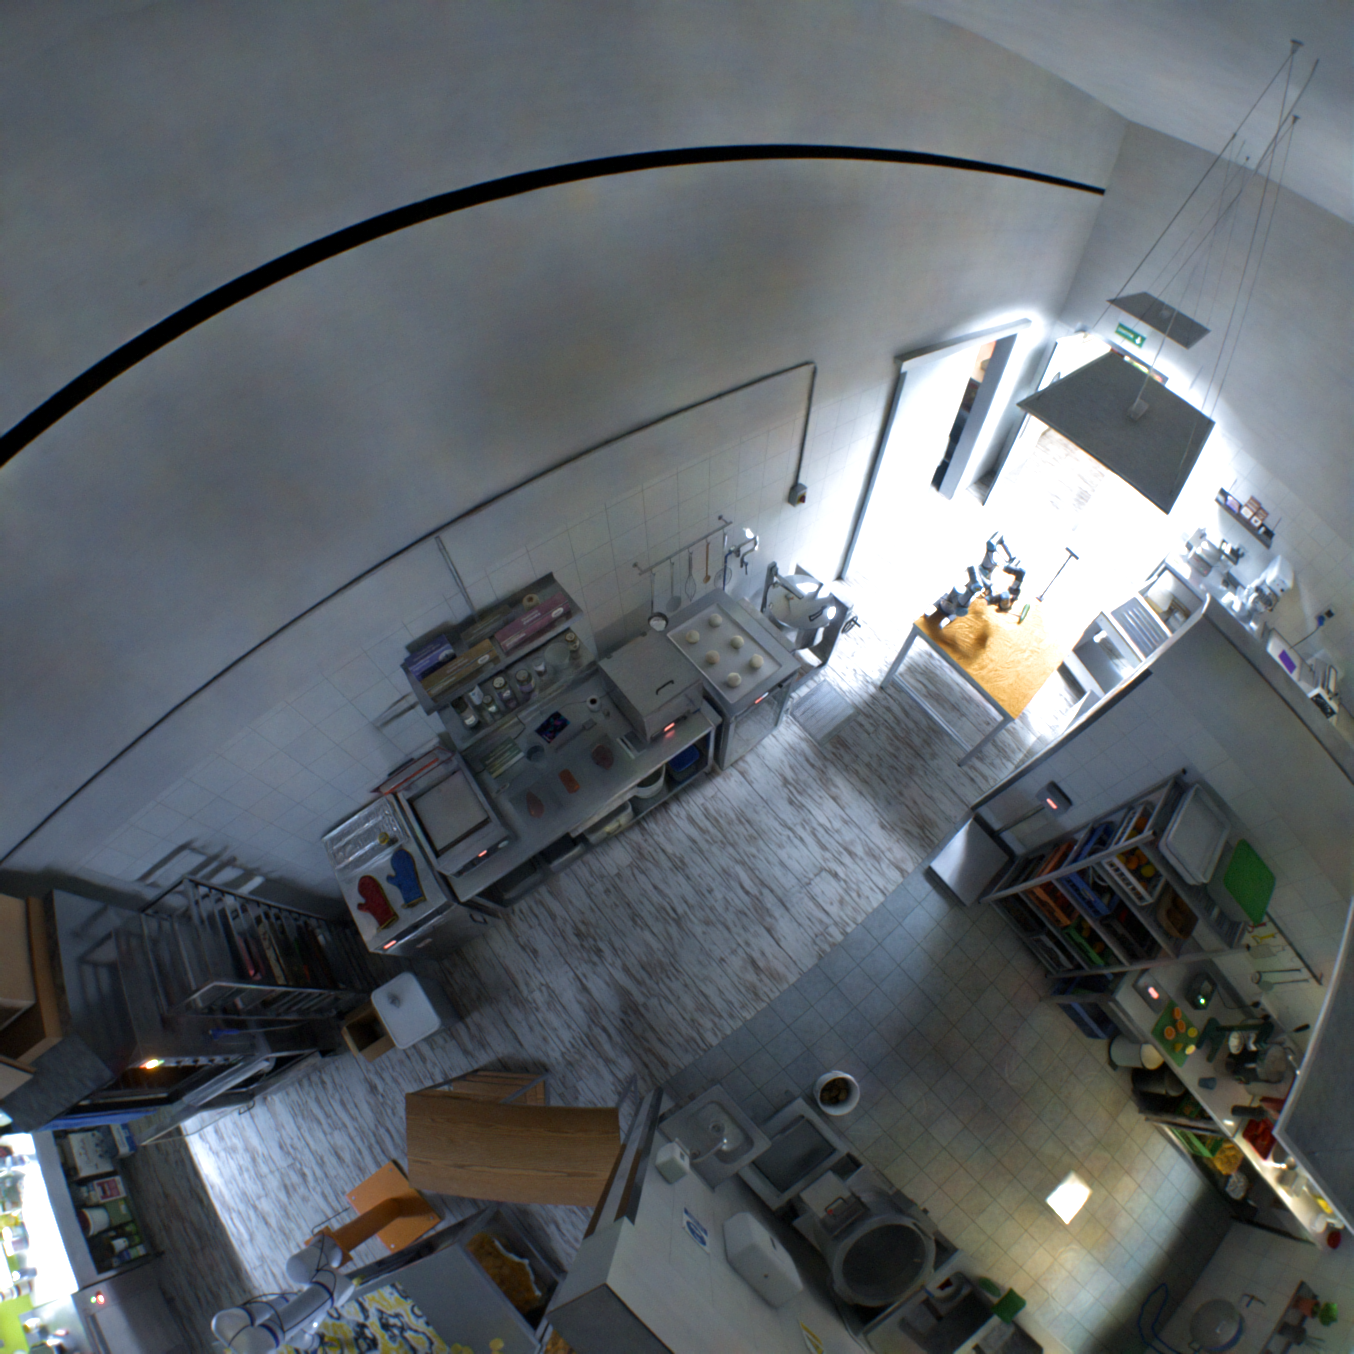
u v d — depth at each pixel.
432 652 2.110
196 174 0.609
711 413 2.317
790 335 2.221
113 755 1.366
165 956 1.647
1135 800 2.194
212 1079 1.806
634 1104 2.688
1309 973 1.434
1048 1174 2.178
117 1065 1.110
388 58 0.662
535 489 2.025
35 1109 0.878
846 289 2.178
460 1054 2.820
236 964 1.855
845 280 2.127
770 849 3.532
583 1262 0.846
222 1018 1.767
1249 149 1.195
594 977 3.116
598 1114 1.934
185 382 0.924
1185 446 1.379
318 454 1.344
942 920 3.209
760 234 1.693
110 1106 1.302
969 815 3.579
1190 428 1.460
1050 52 1.143
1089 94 1.748
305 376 1.155
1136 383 1.610
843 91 1.295
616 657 2.933
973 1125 2.457
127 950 1.531
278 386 1.119
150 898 1.868
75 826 1.355
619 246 1.447
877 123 1.474
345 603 1.783
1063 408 1.419
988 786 3.683
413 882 2.427
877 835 3.547
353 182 0.858
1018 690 3.132
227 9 0.389
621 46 0.898
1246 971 1.817
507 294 1.367
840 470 3.410
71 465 0.810
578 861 3.368
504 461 1.836
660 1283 0.834
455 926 2.735
